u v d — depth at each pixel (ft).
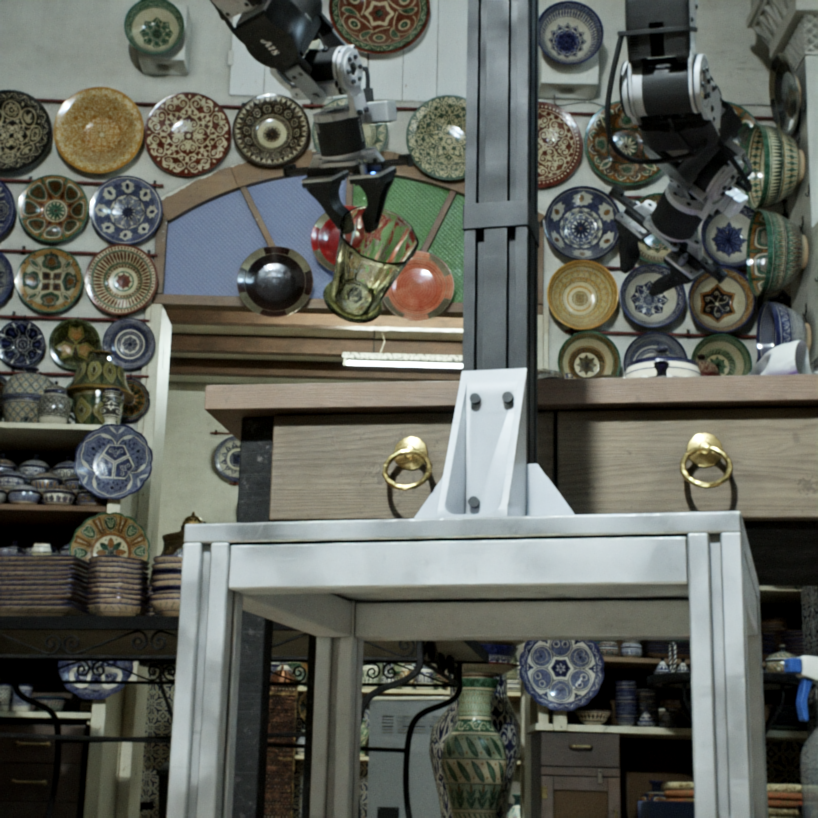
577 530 3.881
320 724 5.150
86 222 21.739
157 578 12.885
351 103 6.005
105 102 21.882
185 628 4.077
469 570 3.932
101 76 22.292
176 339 35.020
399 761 28.602
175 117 22.008
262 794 5.601
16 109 21.895
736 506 5.476
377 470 5.703
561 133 22.067
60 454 20.882
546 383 5.625
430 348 35.086
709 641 3.735
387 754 28.701
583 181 22.040
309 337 35.097
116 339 21.206
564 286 21.484
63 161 21.958
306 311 21.603
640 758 20.020
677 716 19.777
